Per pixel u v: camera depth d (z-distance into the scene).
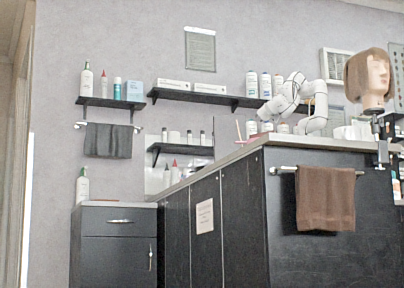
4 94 5.959
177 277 3.162
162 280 3.396
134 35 4.123
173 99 4.102
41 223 3.579
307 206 2.266
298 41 4.665
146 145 3.957
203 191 2.902
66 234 3.621
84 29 3.989
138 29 4.146
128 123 3.950
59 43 3.896
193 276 2.944
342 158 2.482
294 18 4.705
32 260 3.509
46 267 3.530
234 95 4.320
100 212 3.375
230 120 2.893
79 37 3.961
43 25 3.883
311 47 4.701
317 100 3.044
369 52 2.562
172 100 4.116
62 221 3.630
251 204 2.399
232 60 4.385
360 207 2.457
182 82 4.012
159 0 4.267
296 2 4.752
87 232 3.319
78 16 3.994
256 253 2.326
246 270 2.397
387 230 2.483
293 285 2.251
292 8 4.721
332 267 2.337
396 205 4.091
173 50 4.214
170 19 4.265
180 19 4.297
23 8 4.935
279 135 2.317
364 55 2.551
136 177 3.881
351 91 2.582
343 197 2.349
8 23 5.309
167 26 4.241
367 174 2.512
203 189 2.904
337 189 2.348
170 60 4.185
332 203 2.302
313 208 2.278
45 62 3.829
